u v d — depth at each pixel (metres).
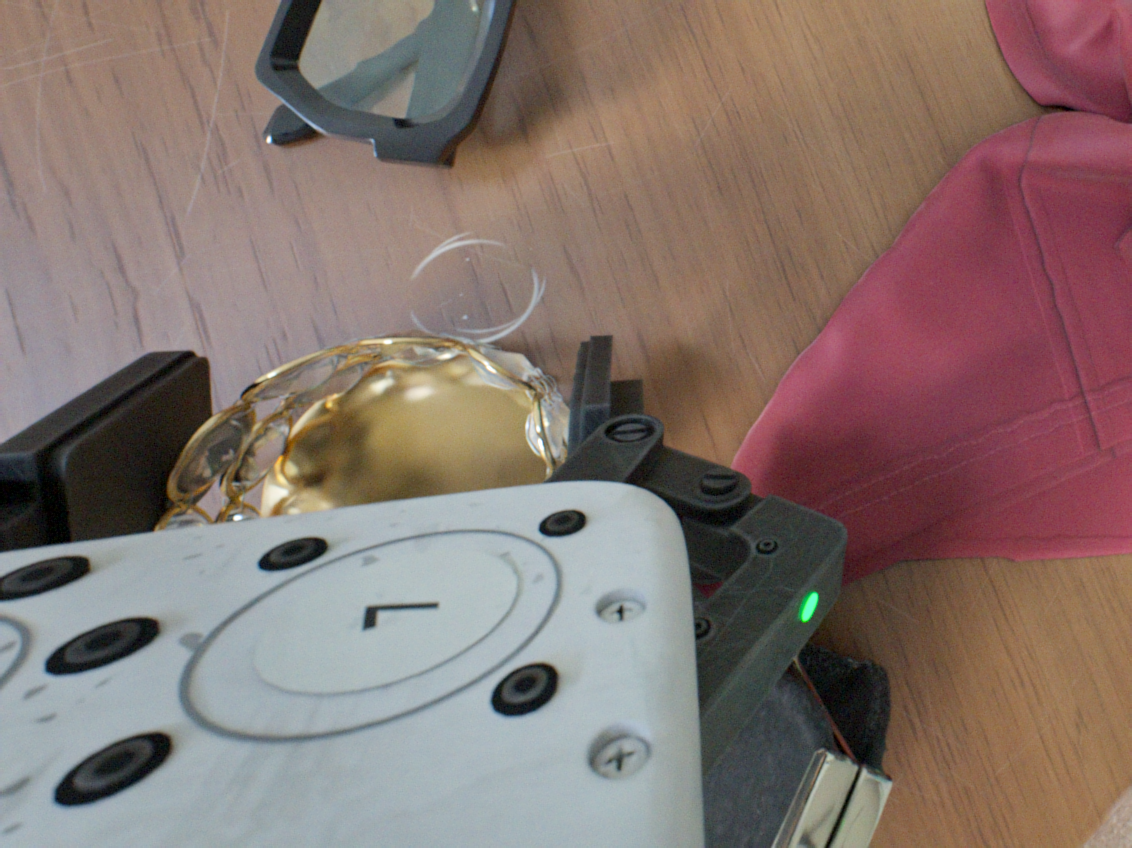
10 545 0.087
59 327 0.133
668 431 0.176
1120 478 0.233
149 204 0.143
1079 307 0.243
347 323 0.153
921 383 0.207
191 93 0.151
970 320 0.221
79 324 0.134
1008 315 0.228
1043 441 0.221
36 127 0.139
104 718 0.052
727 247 0.196
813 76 0.224
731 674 0.084
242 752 0.051
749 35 0.218
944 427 0.207
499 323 0.166
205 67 0.154
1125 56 0.249
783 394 0.183
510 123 0.179
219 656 0.059
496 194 0.173
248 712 0.054
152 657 0.058
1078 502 0.223
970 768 0.187
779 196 0.208
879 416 0.198
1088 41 0.270
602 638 0.069
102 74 0.146
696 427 0.179
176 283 0.142
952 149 0.242
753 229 0.201
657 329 0.182
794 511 0.117
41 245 0.135
